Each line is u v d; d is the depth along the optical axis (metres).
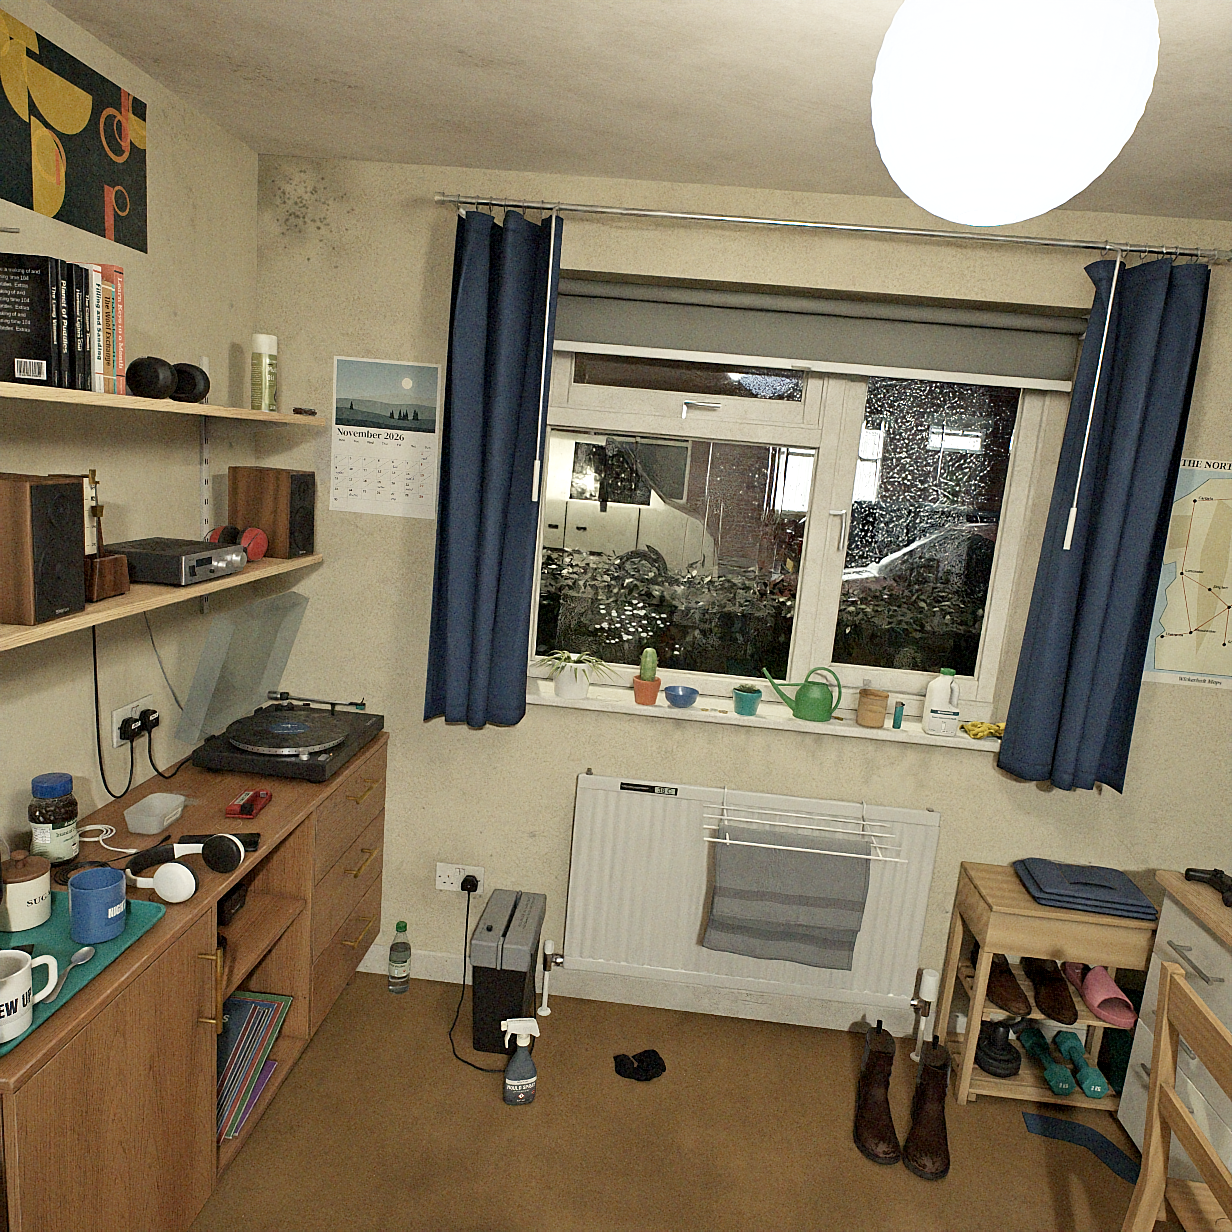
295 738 2.236
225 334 2.277
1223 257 2.108
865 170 2.072
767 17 1.404
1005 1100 2.421
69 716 1.820
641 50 1.557
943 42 0.932
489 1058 2.409
